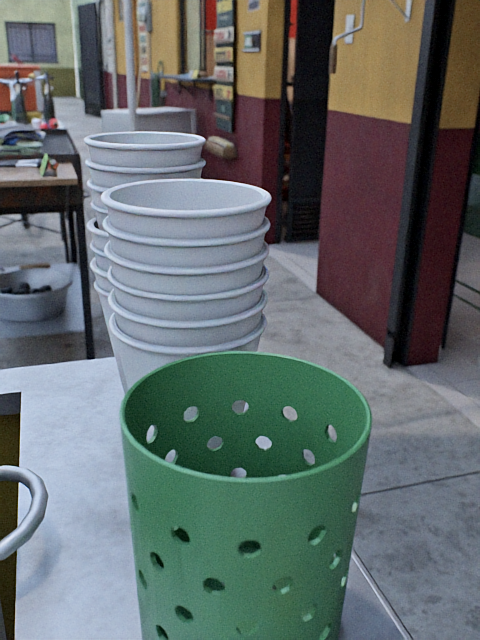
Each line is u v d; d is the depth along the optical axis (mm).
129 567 336
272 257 4008
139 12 7934
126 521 369
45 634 296
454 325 3015
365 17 2645
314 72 3948
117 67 10475
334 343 2792
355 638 297
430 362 2618
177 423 307
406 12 2347
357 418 273
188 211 311
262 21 3810
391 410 2259
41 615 306
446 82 2176
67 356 2616
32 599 315
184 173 425
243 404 390
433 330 2560
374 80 2624
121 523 368
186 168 422
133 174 413
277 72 3876
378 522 1704
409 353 2568
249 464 329
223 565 230
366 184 2772
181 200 396
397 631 301
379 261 2725
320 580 246
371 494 1814
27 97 5244
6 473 366
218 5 4534
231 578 232
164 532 235
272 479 214
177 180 393
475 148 2432
